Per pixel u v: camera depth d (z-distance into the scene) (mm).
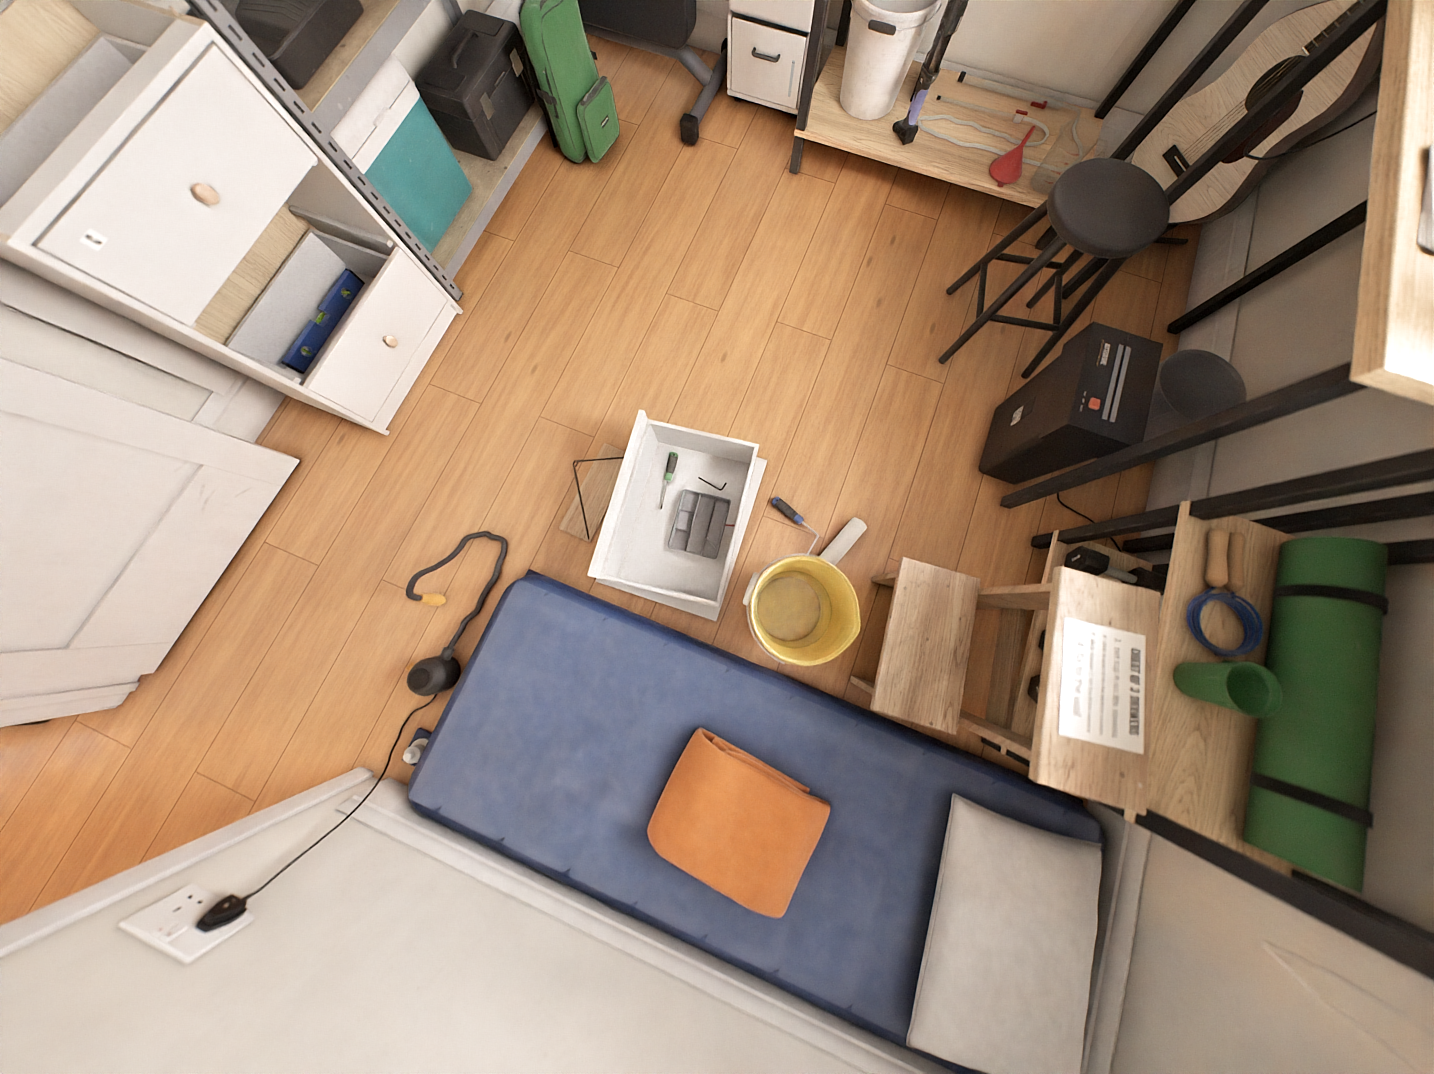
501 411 1311
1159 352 931
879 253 1424
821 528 1225
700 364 1340
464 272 1419
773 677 1059
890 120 1366
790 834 894
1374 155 607
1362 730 614
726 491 1226
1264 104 851
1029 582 1188
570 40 1232
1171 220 1254
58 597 934
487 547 1220
